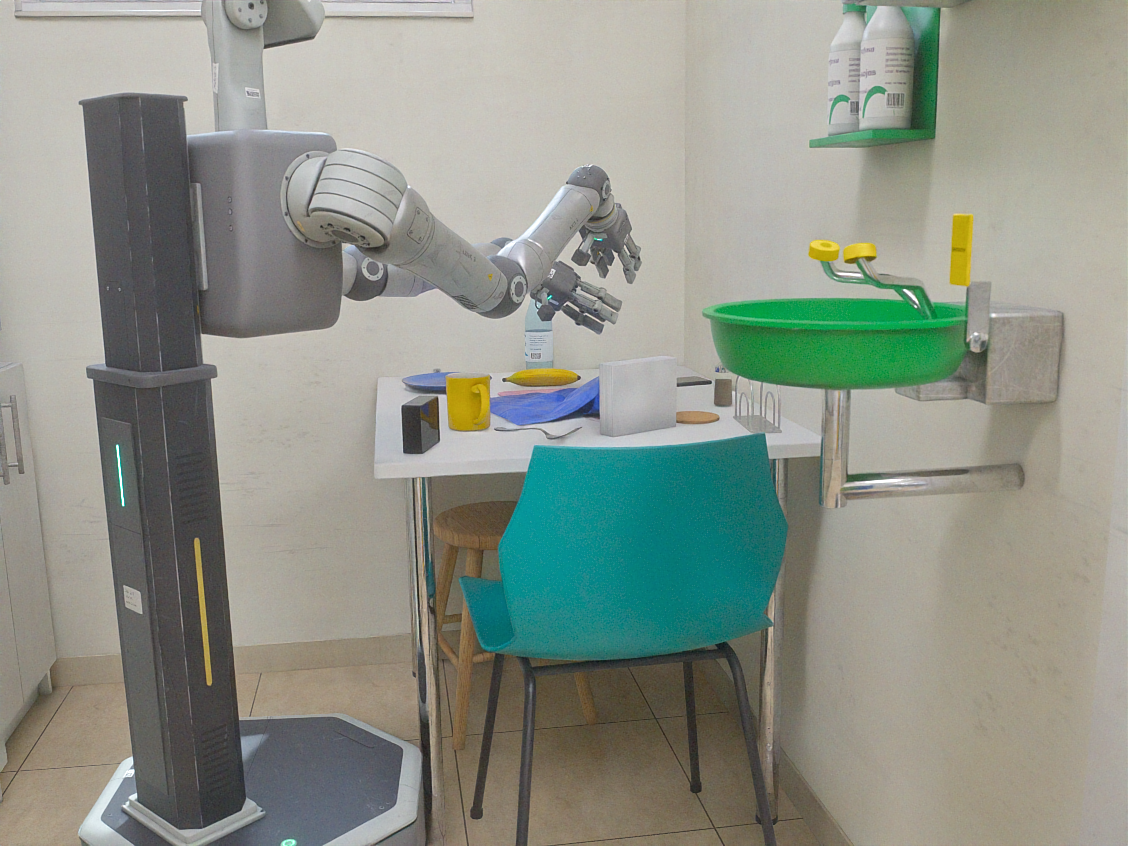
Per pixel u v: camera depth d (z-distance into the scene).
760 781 1.666
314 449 2.609
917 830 1.563
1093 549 1.135
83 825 1.553
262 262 1.396
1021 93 1.224
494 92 2.517
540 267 1.707
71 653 2.609
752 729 1.672
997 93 1.273
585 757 2.251
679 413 2.036
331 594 2.685
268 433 2.584
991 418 1.323
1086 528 1.146
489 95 2.517
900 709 1.604
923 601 1.519
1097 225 1.104
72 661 2.606
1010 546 1.293
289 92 2.445
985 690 1.363
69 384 2.489
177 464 1.408
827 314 1.329
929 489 1.237
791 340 1.082
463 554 2.719
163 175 1.360
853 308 1.321
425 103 2.497
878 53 1.419
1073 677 1.179
